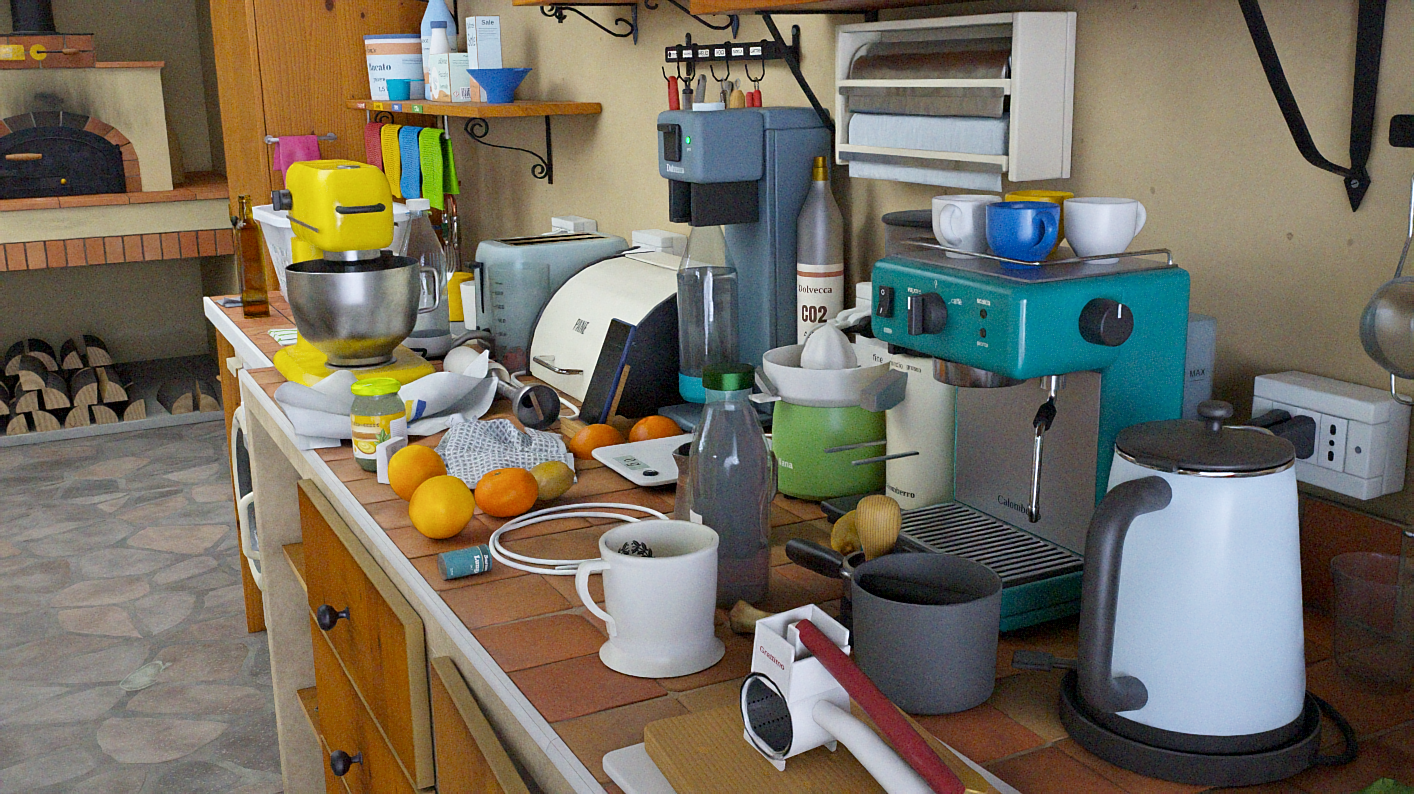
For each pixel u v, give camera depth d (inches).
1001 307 43.31
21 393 215.45
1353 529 45.99
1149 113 52.59
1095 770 37.24
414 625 51.71
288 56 131.64
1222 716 36.13
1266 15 47.21
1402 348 44.09
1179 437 37.06
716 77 83.94
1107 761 37.65
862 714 38.35
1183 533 35.84
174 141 238.65
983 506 51.87
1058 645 45.18
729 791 34.42
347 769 62.69
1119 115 54.01
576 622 47.98
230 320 118.33
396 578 55.53
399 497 62.53
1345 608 46.68
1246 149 48.67
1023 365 43.18
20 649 136.43
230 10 137.43
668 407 74.42
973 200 49.28
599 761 38.24
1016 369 43.25
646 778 36.54
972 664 40.22
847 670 33.58
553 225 107.05
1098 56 54.65
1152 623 36.53
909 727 32.32
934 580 43.79
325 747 72.70
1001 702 41.26
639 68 93.94
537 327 86.06
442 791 49.13
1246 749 36.37
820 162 68.40
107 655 134.52
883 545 45.21
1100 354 44.47
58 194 215.99
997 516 51.17
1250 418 49.96
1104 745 37.47
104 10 256.29
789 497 60.99
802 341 66.63
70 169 216.07
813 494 59.61
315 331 80.99
